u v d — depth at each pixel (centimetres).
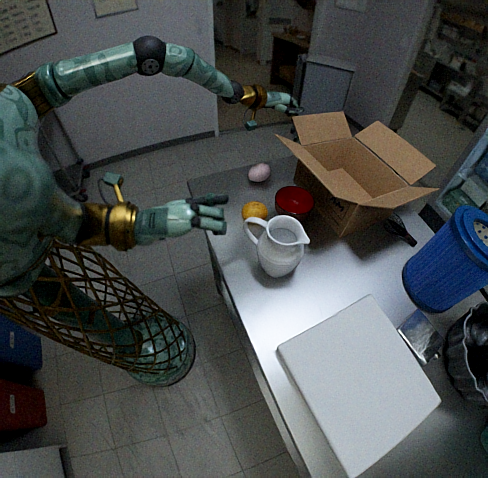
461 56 343.1
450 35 334.1
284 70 319.4
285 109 56.4
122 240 26.5
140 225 28.2
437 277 45.4
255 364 102.5
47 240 33.8
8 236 24.4
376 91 225.9
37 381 105.3
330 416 37.0
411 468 32.4
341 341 45.2
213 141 242.6
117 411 103.2
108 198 191.4
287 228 51.3
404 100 230.8
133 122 199.0
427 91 452.3
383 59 197.9
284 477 89.2
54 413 97.0
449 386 41.4
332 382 40.6
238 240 63.3
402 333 46.9
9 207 10.4
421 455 33.6
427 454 33.6
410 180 59.2
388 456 34.4
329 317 48.6
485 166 129.0
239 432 102.1
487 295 132.1
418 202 202.3
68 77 28.7
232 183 76.1
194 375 117.9
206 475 89.0
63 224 19.3
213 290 147.0
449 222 42.7
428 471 31.4
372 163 68.8
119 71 31.9
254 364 102.5
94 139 193.6
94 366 115.5
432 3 125.7
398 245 64.1
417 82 212.9
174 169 213.9
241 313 52.0
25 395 86.6
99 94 164.7
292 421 39.5
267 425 104.4
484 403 31.8
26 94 26.9
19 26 94.0
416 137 283.7
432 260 46.3
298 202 69.0
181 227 28.3
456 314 51.6
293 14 282.8
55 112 149.6
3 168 9.3
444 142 288.1
